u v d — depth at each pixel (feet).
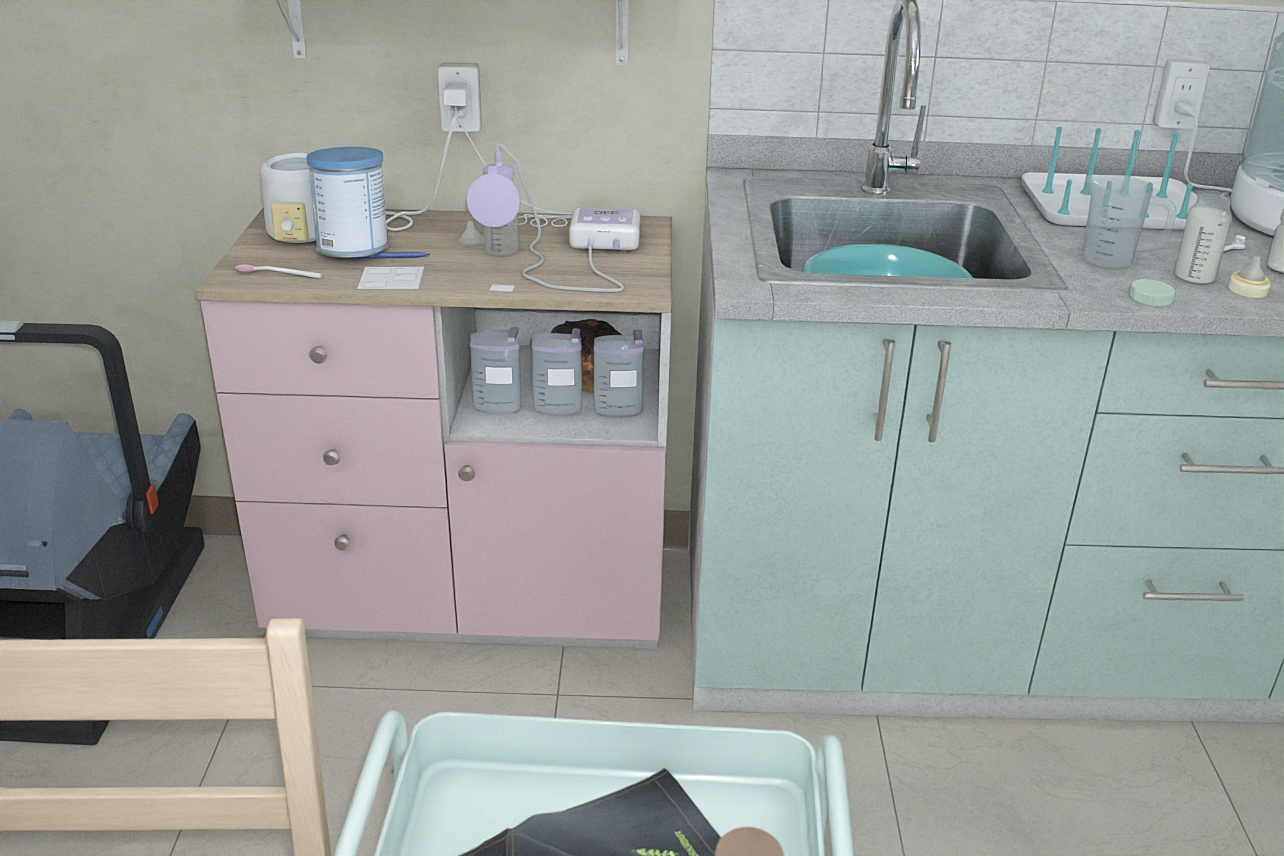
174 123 7.415
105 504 6.860
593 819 4.023
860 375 6.136
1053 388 6.154
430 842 3.938
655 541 7.362
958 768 7.138
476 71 7.118
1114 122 7.312
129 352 8.221
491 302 6.548
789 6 7.005
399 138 7.445
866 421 6.269
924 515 6.557
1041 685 7.155
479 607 7.641
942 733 7.384
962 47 7.103
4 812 4.001
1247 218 6.783
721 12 7.029
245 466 7.142
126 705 3.847
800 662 7.091
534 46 7.152
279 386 6.867
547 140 7.438
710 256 6.570
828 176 7.371
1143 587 6.780
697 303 7.971
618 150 7.462
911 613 6.896
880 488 6.474
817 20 7.042
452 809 4.060
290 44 7.164
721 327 6.015
